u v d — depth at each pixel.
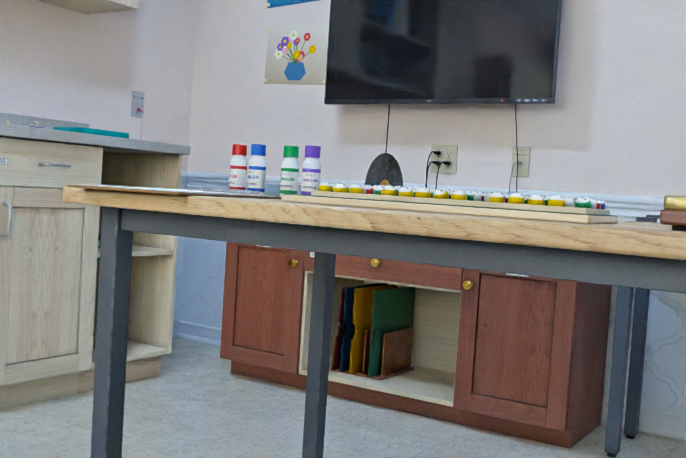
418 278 2.719
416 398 2.744
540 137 2.977
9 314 2.455
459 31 2.972
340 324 2.977
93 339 2.986
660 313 2.745
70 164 2.598
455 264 1.027
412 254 1.060
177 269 3.911
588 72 2.881
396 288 3.015
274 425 2.568
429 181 3.221
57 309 2.606
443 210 1.072
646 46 2.773
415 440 2.505
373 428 2.606
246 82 3.725
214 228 1.244
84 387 2.808
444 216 0.967
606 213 1.091
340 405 2.864
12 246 2.446
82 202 1.314
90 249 2.693
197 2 3.890
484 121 3.095
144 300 3.139
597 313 2.668
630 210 2.795
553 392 2.469
